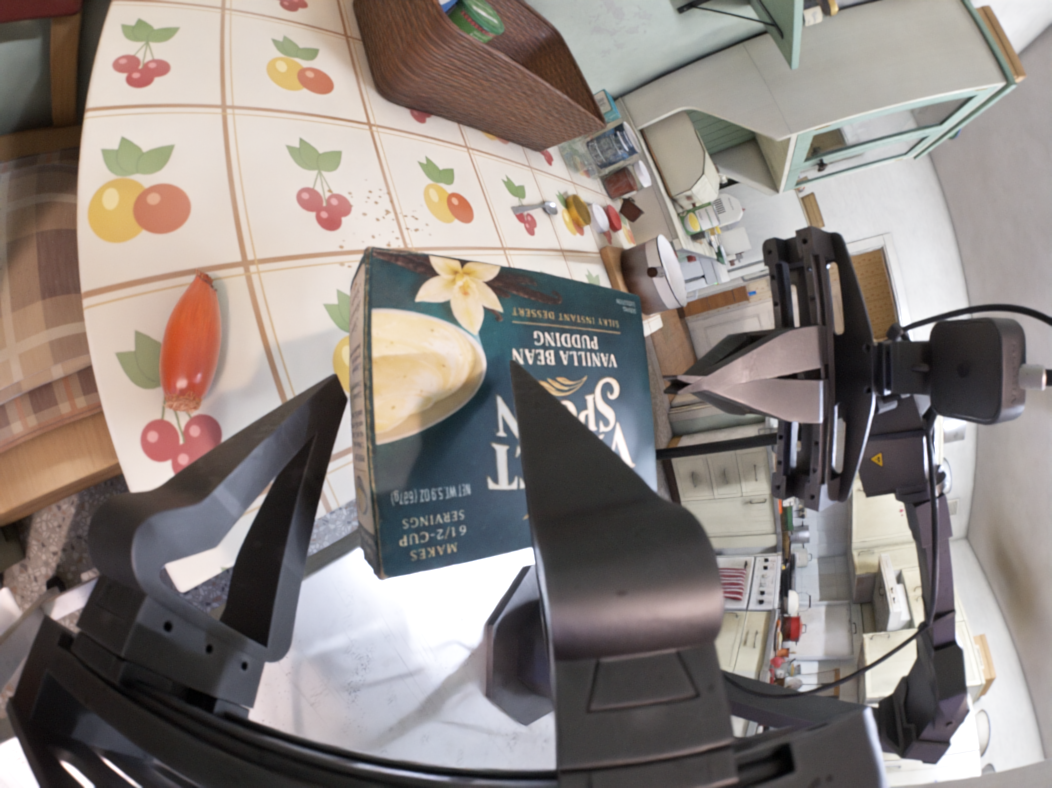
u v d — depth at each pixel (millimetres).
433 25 256
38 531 344
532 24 489
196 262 195
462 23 373
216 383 201
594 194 779
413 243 356
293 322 251
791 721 214
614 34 591
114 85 124
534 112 455
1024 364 74
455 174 424
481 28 382
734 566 2373
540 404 79
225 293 211
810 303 158
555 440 67
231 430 205
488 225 457
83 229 128
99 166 130
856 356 152
